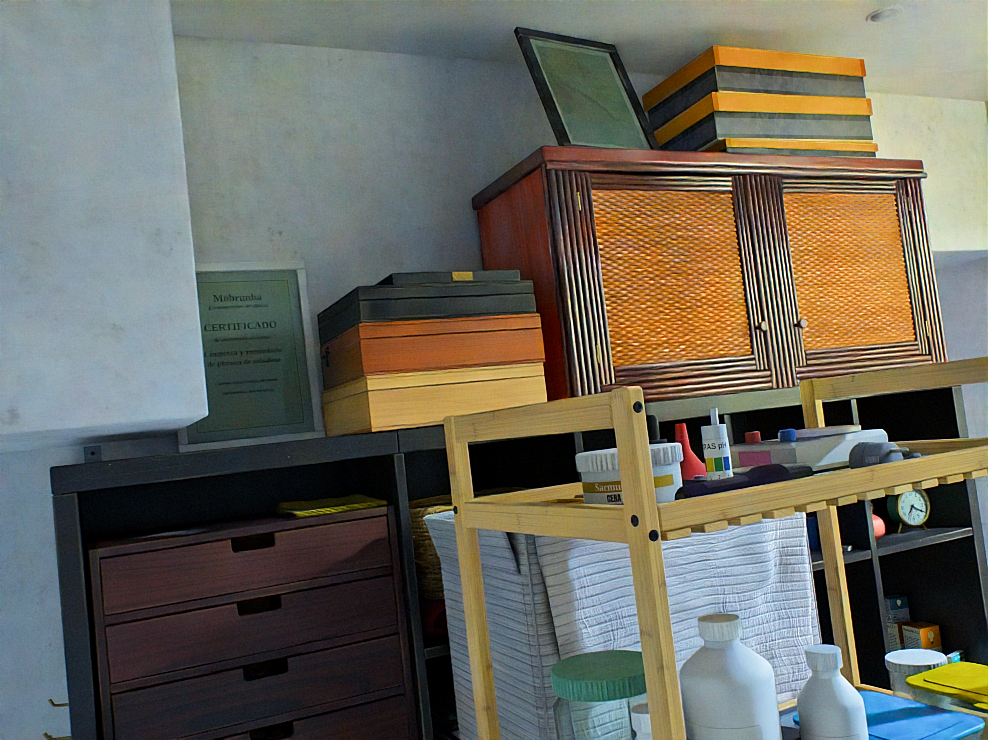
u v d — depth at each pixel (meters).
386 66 1.994
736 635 0.786
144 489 1.677
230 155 1.827
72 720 1.277
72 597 1.294
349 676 1.463
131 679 1.330
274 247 1.845
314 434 1.796
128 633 1.330
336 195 1.913
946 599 2.176
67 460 1.642
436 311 1.575
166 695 1.343
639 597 0.666
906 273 2.098
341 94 1.942
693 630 1.287
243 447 1.414
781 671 1.341
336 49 1.948
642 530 0.657
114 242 1.116
